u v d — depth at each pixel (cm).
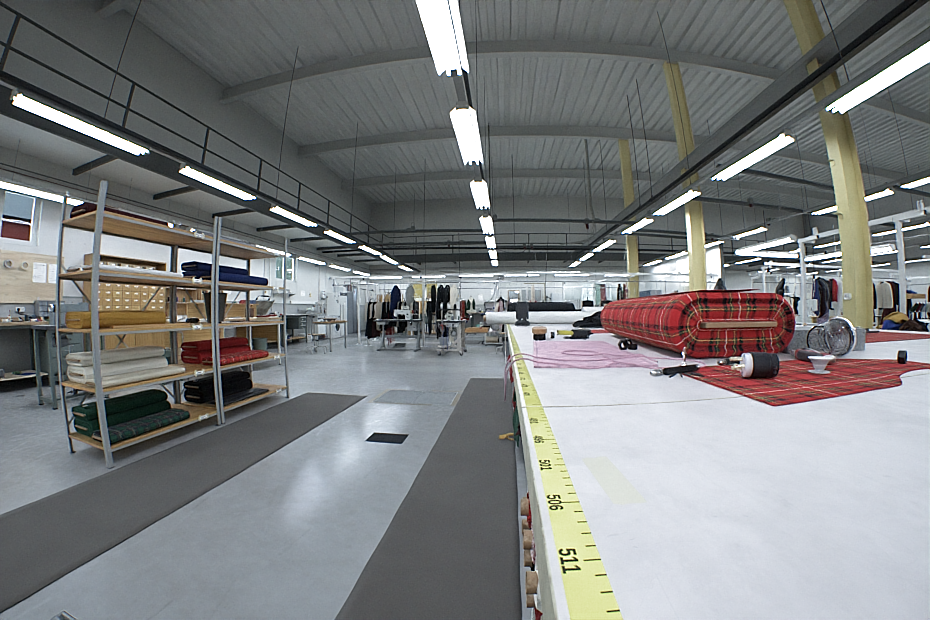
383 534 140.7
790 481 15.6
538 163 1304.0
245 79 664.6
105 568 81.5
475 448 248.0
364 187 1413.8
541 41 615.0
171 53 503.8
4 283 270.5
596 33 586.7
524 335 145.8
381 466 214.8
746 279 1599.1
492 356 771.9
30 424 183.4
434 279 1751.1
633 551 12.7
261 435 251.5
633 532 14.1
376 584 107.1
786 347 65.1
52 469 133.2
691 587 9.9
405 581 110.0
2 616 46.7
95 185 405.2
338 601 96.7
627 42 593.5
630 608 9.5
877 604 6.2
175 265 272.7
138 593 76.5
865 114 612.7
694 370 51.9
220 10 444.4
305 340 1088.7
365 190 1564.1
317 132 981.3
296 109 839.5
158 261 561.2
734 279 1606.1
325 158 1194.5
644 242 1651.3
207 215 692.3
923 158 711.2
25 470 122.5
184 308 633.9
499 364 656.0
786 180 404.0
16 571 62.4
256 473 187.3
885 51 399.6
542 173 1341.2
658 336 75.2
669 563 11.5
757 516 13.3
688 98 762.2
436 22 184.1
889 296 552.1
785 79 284.6
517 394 48.6
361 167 1292.0
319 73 657.2
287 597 94.4
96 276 155.0
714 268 962.5
